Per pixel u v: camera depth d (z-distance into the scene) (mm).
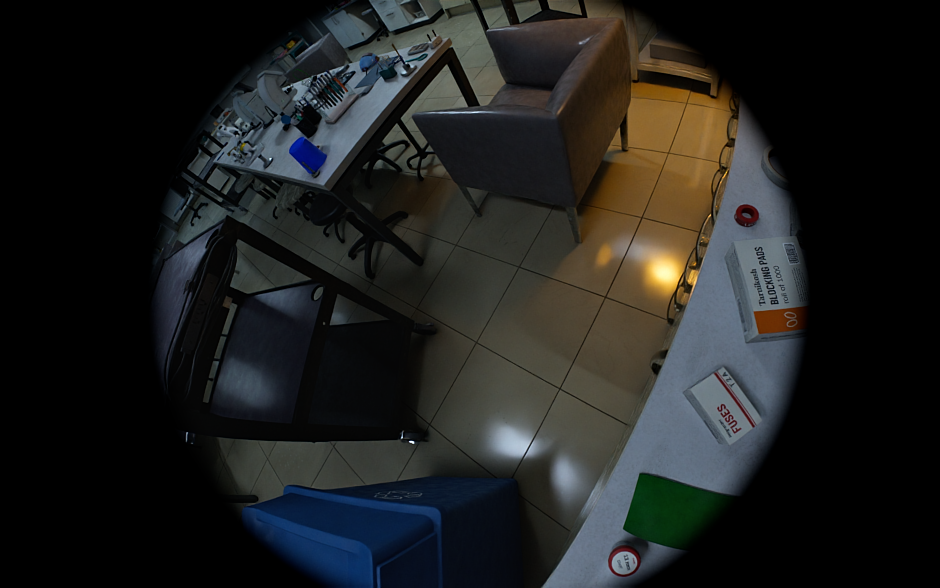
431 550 502
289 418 848
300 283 1087
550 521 1020
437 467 1274
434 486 954
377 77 1459
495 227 1692
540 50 1155
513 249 1580
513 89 1377
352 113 1376
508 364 1337
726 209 421
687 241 1224
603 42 897
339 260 2179
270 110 1920
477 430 1273
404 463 1342
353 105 1423
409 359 1566
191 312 605
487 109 970
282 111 1761
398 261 1907
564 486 1053
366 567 410
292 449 1649
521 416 1224
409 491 848
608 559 296
